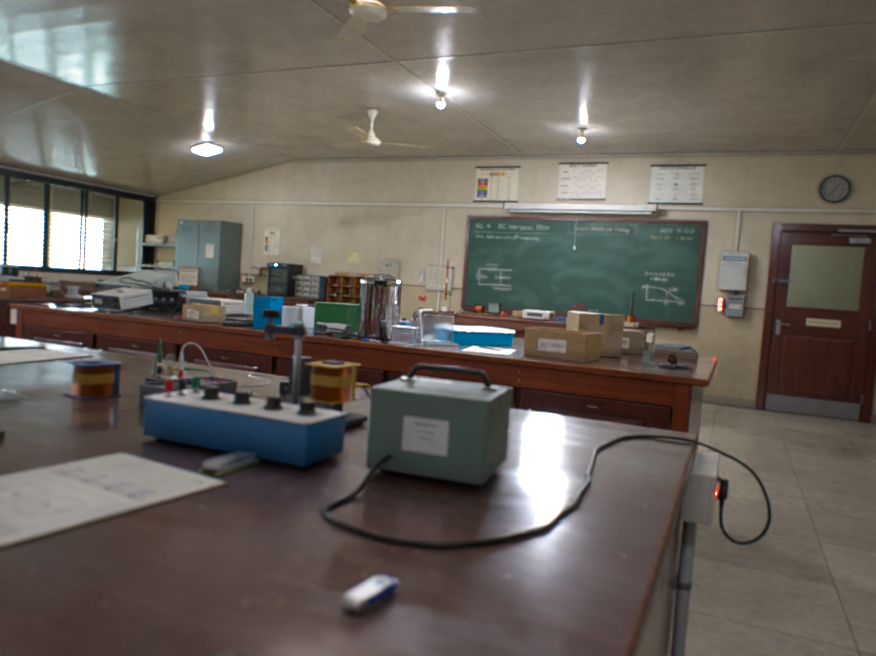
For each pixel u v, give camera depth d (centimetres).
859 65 492.9
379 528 73.3
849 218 746.9
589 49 498.2
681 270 817.0
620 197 845.9
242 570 60.5
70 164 943.6
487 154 903.4
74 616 50.6
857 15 411.7
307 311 370.1
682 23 441.0
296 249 1045.4
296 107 725.5
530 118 704.2
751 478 463.9
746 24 435.7
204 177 1081.6
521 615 55.7
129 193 1107.9
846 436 652.6
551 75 562.7
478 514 80.2
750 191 786.2
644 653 75.7
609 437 130.6
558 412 272.1
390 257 979.5
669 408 254.8
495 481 94.7
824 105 592.5
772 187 776.9
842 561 318.4
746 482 452.2
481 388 99.0
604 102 629.1
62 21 515.7
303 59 565.7
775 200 776.0
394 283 321.6
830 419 752.9
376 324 320.2
